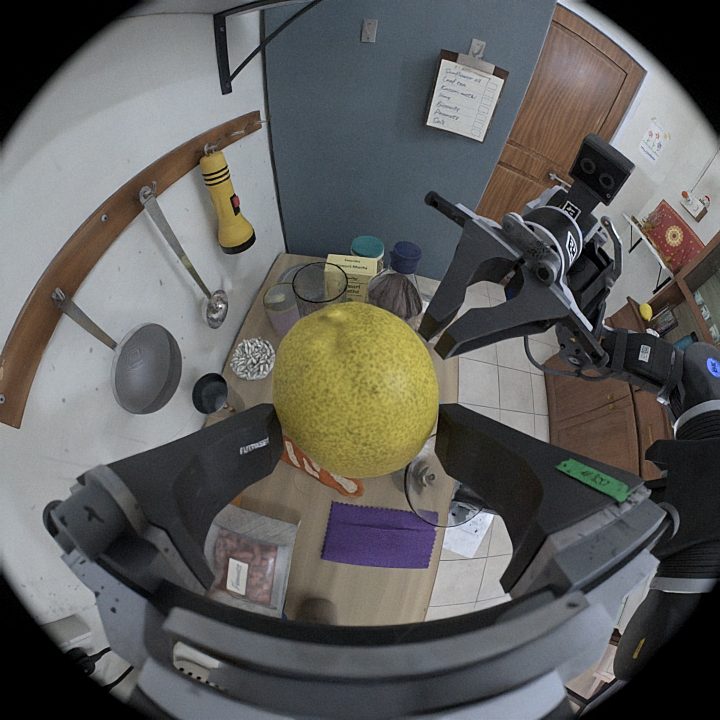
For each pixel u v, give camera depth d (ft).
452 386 1.556
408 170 1.285
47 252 0.232
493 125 0.845
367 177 1.385
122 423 0.661
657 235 1.933
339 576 0.994
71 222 0.282
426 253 1.921
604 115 1.210
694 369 0.320
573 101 1.355
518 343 5.020
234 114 0.745
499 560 2.963
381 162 1.265
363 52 0.587
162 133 0.446
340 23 0.410
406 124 0.991
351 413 0.230
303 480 1.230
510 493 0.193
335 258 1.340
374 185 1.437
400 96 0.827
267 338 1.589
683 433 0.322
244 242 1.086
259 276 1.778
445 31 0.387
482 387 4.448
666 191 1.327
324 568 1.010
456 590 2.724
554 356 4.271
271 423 0.309
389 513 1.179
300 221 1.812
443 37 0.426
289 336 0.279
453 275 0.385
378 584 0.984
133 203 0.472
